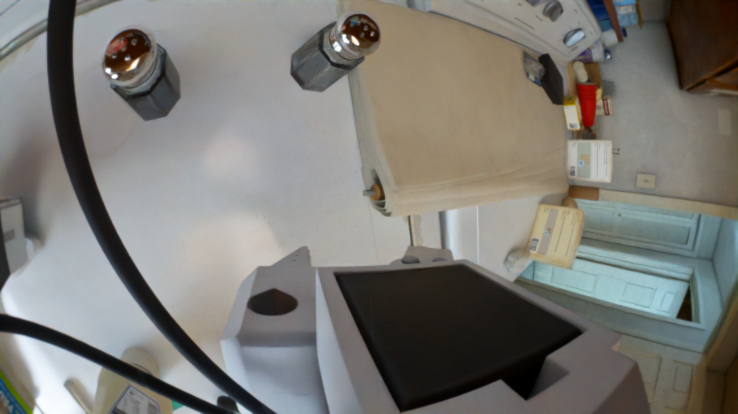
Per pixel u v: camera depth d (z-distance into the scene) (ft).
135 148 0.477
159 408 0.358
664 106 2.140
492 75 1.151
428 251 0.316
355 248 0.867
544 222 1.627
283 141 0.702
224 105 0.599
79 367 0.328
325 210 0.794
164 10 0.451
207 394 0.597
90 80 0.365
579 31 1.385
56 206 0.338
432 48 0.909
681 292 3.859
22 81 0.194
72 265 0.369
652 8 1.438
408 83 0.854
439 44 0.930
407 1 0.989
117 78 0.257
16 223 0.185
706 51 0.623
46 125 0.293
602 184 3.461
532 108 1.463
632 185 2.958
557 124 1.768
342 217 0.829
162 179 0.528
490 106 1.150
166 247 0.544
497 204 1.352
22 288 0.224
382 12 0.780
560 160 1.903
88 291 0.397
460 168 0.991
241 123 0.631
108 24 0.358
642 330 3.187
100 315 0.414
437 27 0.925
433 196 0.900
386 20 0.790
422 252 0.310
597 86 2.616
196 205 0.586
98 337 0.399
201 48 0.536
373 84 0.781
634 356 2.513
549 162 1.702
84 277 0.393
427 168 0.876
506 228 1.446
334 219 0.814
